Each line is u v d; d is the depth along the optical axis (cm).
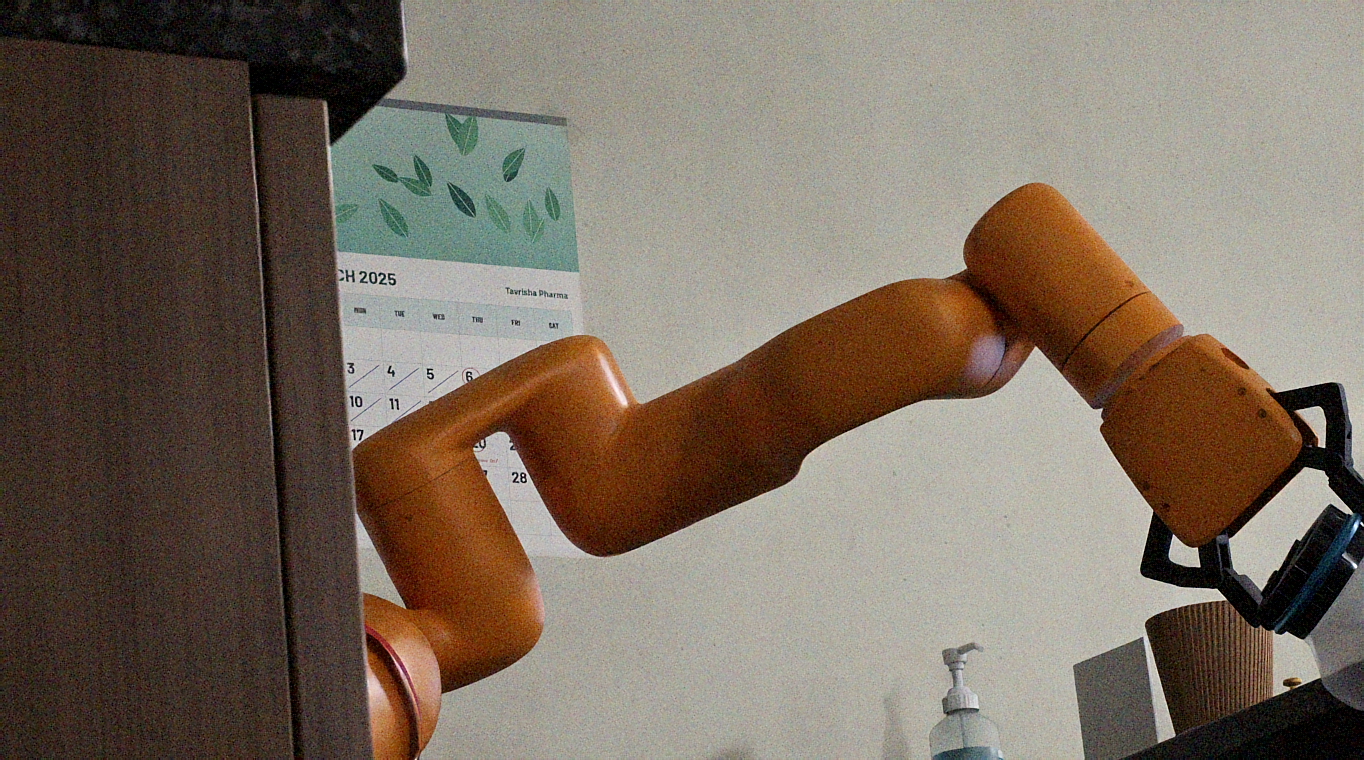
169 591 80.2
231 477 81.7
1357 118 415.6
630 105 371.2
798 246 375.4
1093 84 399.5
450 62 363.0
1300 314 403.1
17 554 78.9
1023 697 371.5
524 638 244.2
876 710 363.1
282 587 82.1
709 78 376.6
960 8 394.3
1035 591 376.0
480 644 242.5
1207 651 302.5
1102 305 231.4
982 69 393.1
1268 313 401.1
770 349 236.8
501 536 243.0
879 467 371.9
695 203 371.2
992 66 393.9
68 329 81.0
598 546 247.2
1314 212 408.5
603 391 245.3
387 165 356.2
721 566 359.9
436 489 240.7
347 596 82.5
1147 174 399.2
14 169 81.5
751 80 378.9
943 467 375.4
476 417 241.9
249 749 80.0
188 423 81.6
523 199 362.1
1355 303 407.2
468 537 241.3
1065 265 232.4
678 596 356.7
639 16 374.9
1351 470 228.2
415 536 240.9
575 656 349.6
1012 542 376.6
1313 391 228.8
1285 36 414.3
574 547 353.0
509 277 358.7
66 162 82.2
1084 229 234.3
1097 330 231.1
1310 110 412.7
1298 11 416.3
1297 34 415.2
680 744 351.9
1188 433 230.0
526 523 351.4
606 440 244.9
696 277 368.6
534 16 369.1
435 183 358.0
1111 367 230.7
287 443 83.0
